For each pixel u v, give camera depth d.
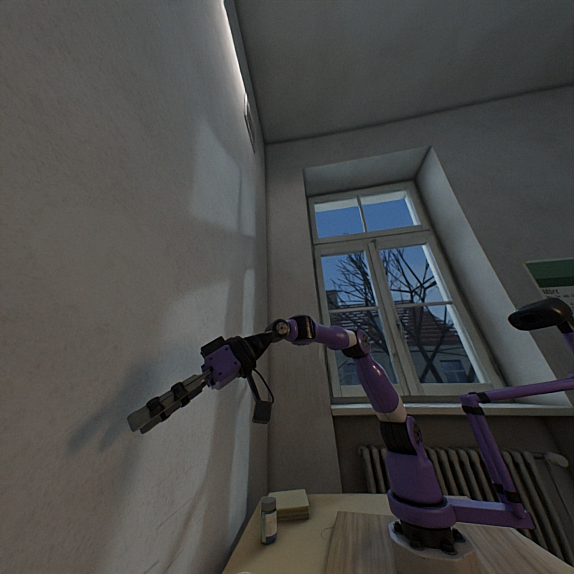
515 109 2.046
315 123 2.136
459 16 1.665
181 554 0.458
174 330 0.465
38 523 0.244
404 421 0.536
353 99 2.005
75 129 0.319
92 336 0.304
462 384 1.484
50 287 0.265
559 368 1.224
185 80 0.667
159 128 0.505
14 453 0.229
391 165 2.124
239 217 1.033
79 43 0.346
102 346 0.316
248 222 1.200
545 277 1.422
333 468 1.131
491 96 2.103
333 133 2.220
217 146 0.856
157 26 0.561
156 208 0.453
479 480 1.149
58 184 0.288
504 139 1.922
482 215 1.650
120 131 0.395
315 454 1.159
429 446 1.294
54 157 0.288
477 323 1.646
